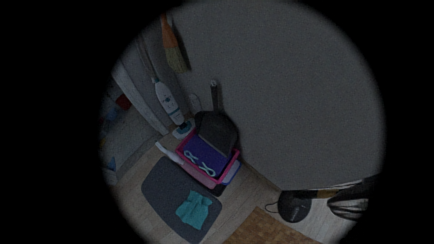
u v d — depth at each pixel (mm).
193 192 561
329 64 89
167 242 314
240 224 494
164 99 517
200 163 478
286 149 299
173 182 590
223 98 360
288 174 392
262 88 216
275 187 637
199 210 508
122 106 895
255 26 115
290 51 118
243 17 109
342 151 151
